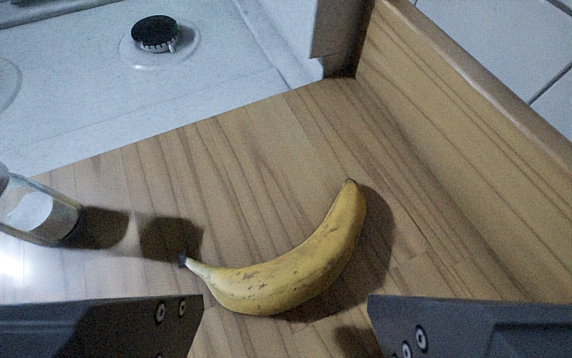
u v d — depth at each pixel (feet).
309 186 0.812
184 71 1.210
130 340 0.252
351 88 0.998
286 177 0.826
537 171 0.547
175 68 1.219
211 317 0.650
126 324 0.245
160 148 0.876
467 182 0.719
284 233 0.745
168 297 0.333
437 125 0.742
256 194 0.800
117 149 0.875
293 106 0.958
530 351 0.173
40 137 1.043
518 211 0.617
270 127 0.915
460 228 0.751
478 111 0.616
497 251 0.713
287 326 0.641
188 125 0.920
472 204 0.731
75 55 1.261
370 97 0.977
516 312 0.195
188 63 1.234
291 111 0.948
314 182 0.818
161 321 0.313
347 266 0.704
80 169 0.841
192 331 0.419
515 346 0.177
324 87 1.001
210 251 0.723
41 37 1.322
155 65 1.214
